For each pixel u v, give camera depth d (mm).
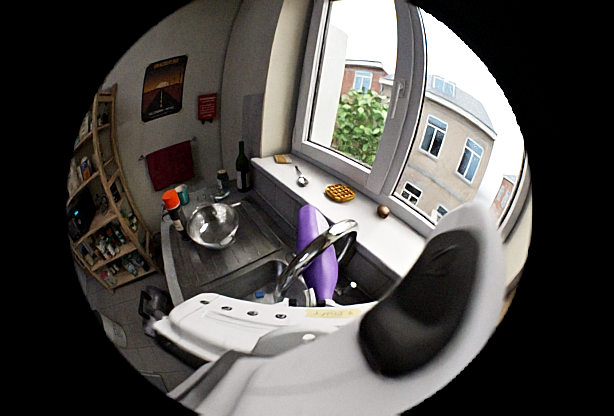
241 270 497
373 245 380
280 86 560
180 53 441
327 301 145
